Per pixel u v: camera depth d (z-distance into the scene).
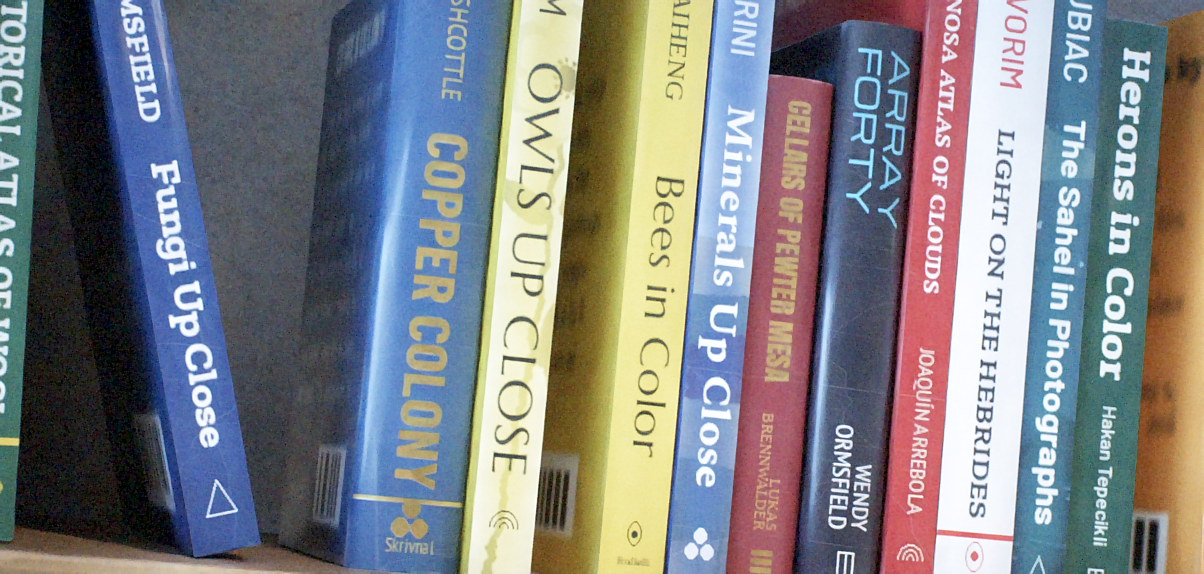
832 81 0.933
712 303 0.897
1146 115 0.966
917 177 0.925
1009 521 0.930
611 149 0.927
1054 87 0.948
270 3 1.159
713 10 0.911
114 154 0.850
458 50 0.874
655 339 0.892
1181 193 1.000
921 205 0.924
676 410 0.894
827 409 0.910
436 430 0.865
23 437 1.110
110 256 0.927
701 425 0.893
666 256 0.895
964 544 0.923
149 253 0.828
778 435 0.908
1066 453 0.941
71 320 1.120
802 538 0.908
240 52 1.153
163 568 0.789
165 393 0.827
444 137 0.871
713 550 0.892
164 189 0.831
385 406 0.860
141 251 0.827
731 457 0.896
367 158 0.907
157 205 0.829
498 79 0.883
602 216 0.928
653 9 0.899
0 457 0.813
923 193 0.925
